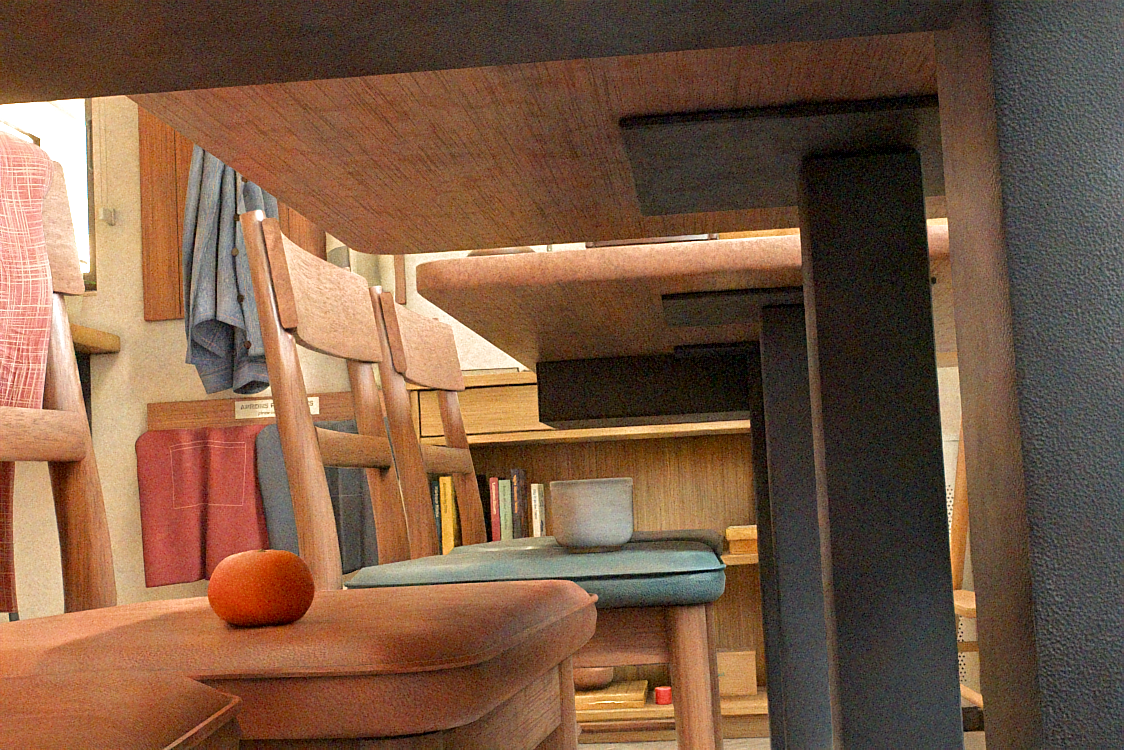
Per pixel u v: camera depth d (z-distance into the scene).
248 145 0.766
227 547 3.351
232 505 3.366
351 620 0.748
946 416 3.325
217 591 0.730
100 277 3.543
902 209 0.817
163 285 3.506
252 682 0.652
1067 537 0.302
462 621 0.727
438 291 1.327
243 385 3.430
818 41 0.638
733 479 3.351
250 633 0.701
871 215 0.819
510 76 0.666
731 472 3.353
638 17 0.331
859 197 0.820
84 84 0.359
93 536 1.070
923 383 0.809
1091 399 0.304
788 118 0.742
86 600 1.061
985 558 0.345
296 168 0.823
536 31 0.337
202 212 3.340
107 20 0.314
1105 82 0.308
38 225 1.076
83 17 0.312
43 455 1.040
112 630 0.762
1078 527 0.302
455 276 1.317
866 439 0.810
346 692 0.642
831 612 0.812
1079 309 0.306
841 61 0.670
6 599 1.079
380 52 0.346
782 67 0.674
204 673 0.655
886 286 0.815
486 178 0.874
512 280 1.311
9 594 1.082
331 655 0.651
